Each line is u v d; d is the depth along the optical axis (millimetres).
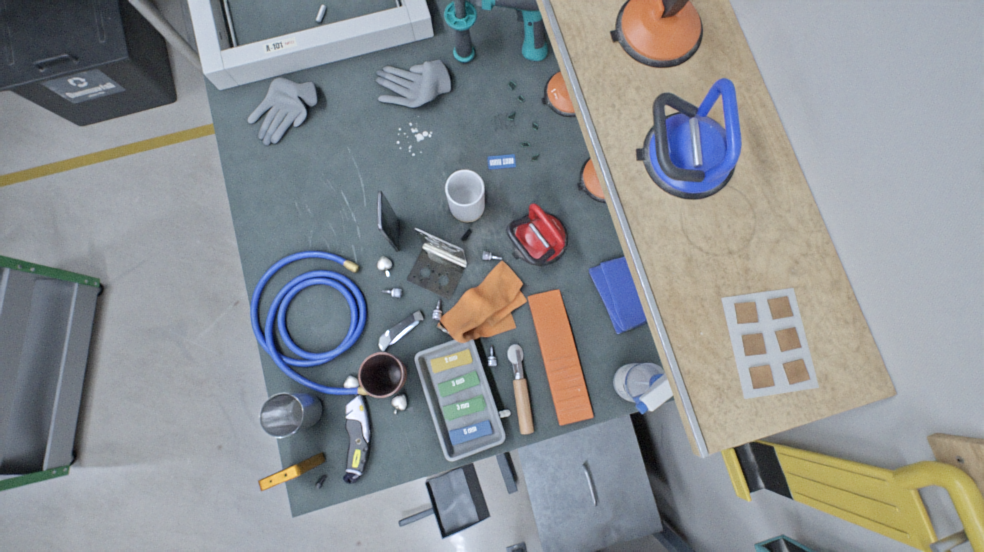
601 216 1009
